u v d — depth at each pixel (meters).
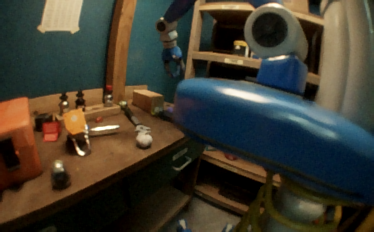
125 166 0.357
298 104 0.110
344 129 0.075
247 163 1.065
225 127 0.138
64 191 0.221
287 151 0.108
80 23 0.573
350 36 0.074
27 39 0.353
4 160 0.130
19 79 0.384
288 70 0.193
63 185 0.225
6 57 0.278
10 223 0.078
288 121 0.105
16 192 0.144
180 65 0.664
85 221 0.287
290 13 0.164
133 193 0.449
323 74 0.207
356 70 0.074
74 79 0.669
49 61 0.508
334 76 0.159
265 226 0.267
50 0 0.358
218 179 1.427
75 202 0.236
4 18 0.172
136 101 0.880
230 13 0.950
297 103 0.112
